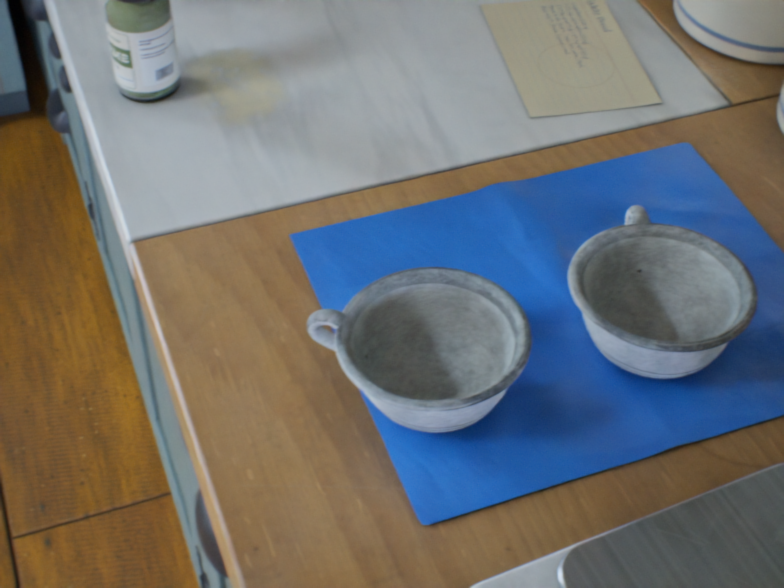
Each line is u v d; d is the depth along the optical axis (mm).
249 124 921
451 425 694
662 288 787
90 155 1721
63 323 2013
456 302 744
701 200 871
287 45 993
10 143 2330
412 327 753
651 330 776
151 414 1675
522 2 1044
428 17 1026
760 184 888
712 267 765
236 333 774
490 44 1001
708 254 766
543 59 987
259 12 1025
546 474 703
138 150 896
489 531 677
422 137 915
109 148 897
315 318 711
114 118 922
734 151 913
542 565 641
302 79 961
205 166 886
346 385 747
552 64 983
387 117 931
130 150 896
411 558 664
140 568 1699
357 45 995
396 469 702
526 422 728
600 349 746
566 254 828
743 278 743
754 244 841
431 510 684
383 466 706
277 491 692
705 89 966
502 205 858
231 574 676
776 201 875
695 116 941
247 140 908
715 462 714
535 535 676
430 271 740
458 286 739
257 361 759
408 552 667
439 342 754
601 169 893
